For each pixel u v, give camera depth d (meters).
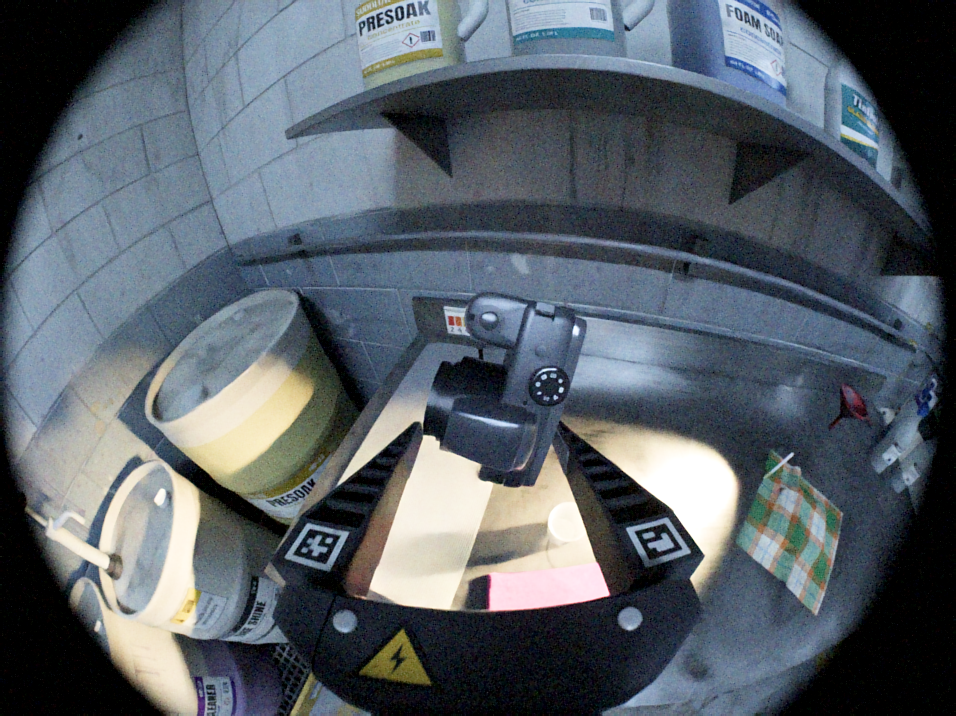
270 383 0.518
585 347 0.581
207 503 0.469
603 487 0.094
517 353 0.140
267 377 0.511
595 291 0.515
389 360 0.885
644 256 0.432
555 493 0.373
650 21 0.156
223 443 0.445
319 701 0.401
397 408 0.527
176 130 0.388
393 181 0.488
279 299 0.784
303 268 0.735
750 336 0.423
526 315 0.138
